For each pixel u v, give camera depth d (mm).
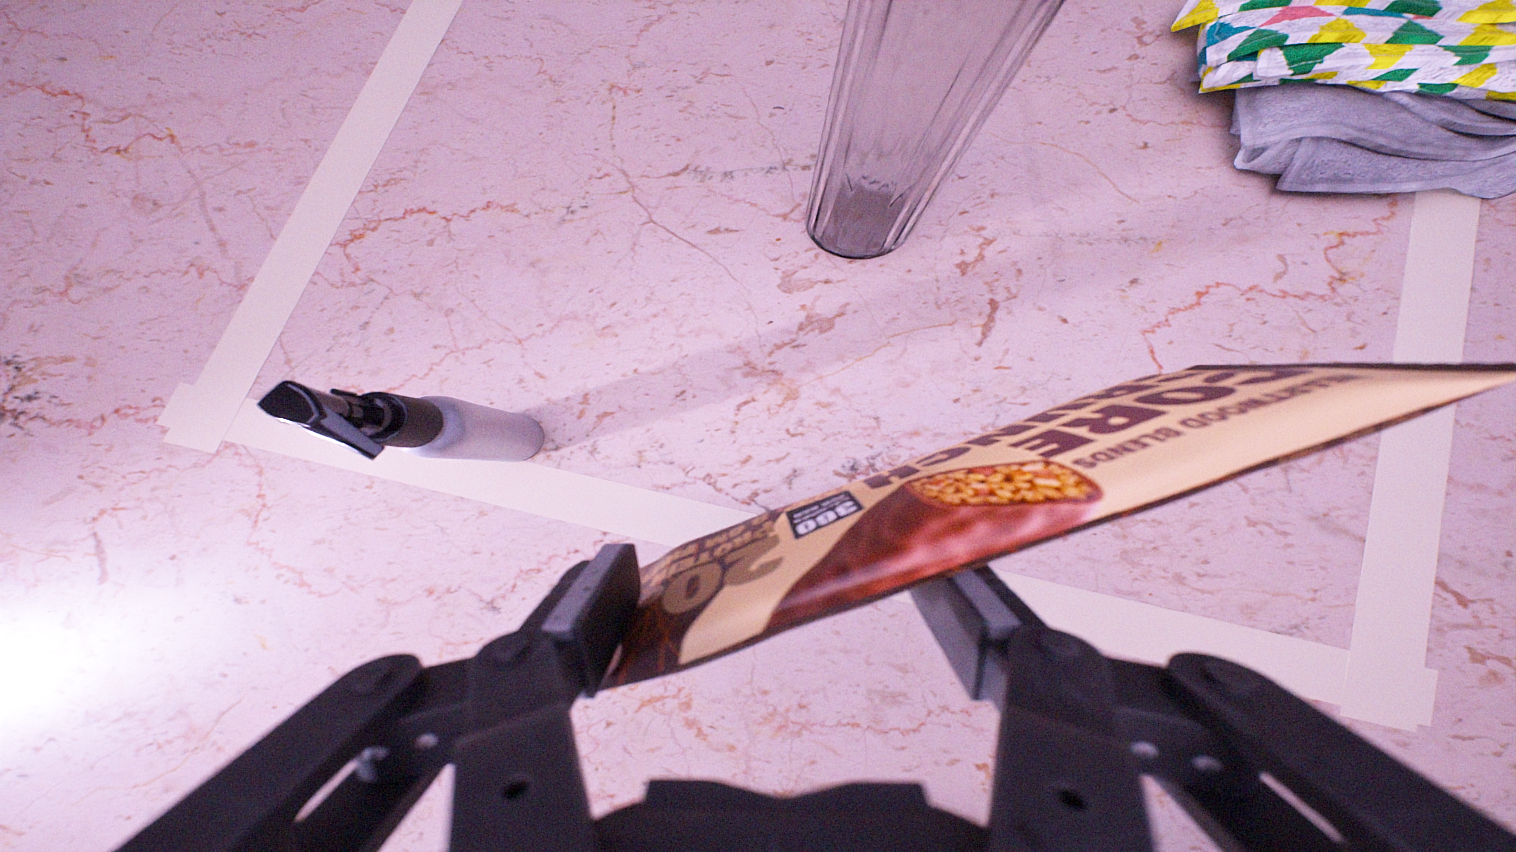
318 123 308
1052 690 61
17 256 299
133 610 257
